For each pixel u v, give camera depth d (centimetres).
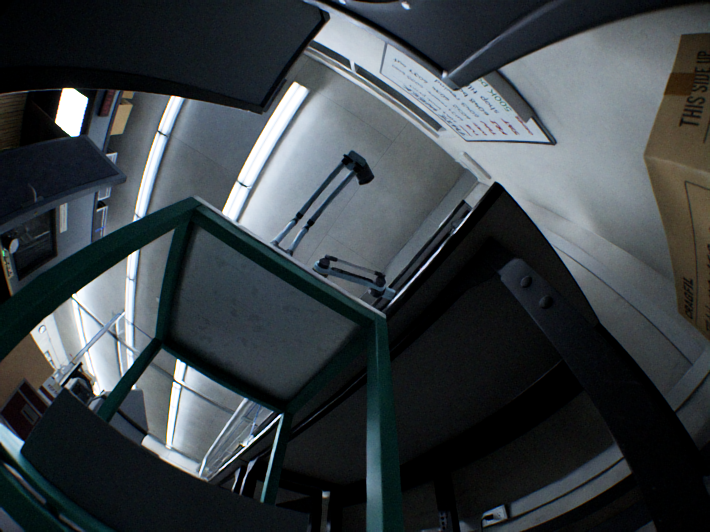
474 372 79.0
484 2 12.5
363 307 53.2
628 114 29.3
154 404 508.2
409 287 63.9
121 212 264.4
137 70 30.7
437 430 97.8
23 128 121.4
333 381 80.9
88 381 223.3
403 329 69.9
